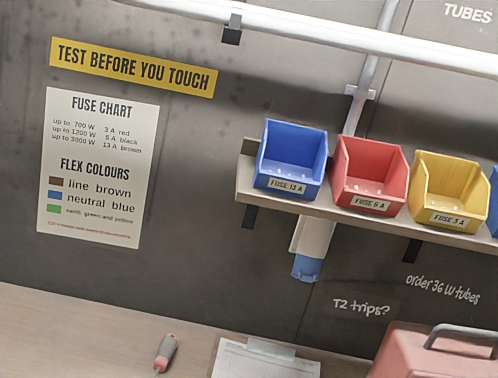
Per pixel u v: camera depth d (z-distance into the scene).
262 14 1.266
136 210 1.630
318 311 1.707
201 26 1.420
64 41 1.464
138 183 1.597
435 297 1.652
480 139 1.463
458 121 1.451
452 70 1.267
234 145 1.532
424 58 1.259
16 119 1.562
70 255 1.713
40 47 1.479
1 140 1.590
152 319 1.745
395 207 1.357
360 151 1.451
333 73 1.434
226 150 1.539
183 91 1.485
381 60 1.411
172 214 1.628
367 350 1.743
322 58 1.423
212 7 1.263
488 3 1.339
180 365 1.628
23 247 1.718
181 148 1.549
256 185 1.375
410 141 1.483
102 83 1.500
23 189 1.643
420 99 1.439
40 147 1.587
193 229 1.641
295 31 1.262
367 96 1.443
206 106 1.498
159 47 1.450
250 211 1.593
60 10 1.438
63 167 1.600
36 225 1.684
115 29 1.443
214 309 1.737
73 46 1.466
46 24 1.455
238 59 1.443
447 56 1.255
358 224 1.362
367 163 1.462
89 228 1.667
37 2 1.436
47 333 1.643
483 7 1.343
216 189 1.586
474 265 1.601
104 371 1.573
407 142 1.484
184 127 1.526
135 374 1.581
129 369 1.591
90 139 1.560
